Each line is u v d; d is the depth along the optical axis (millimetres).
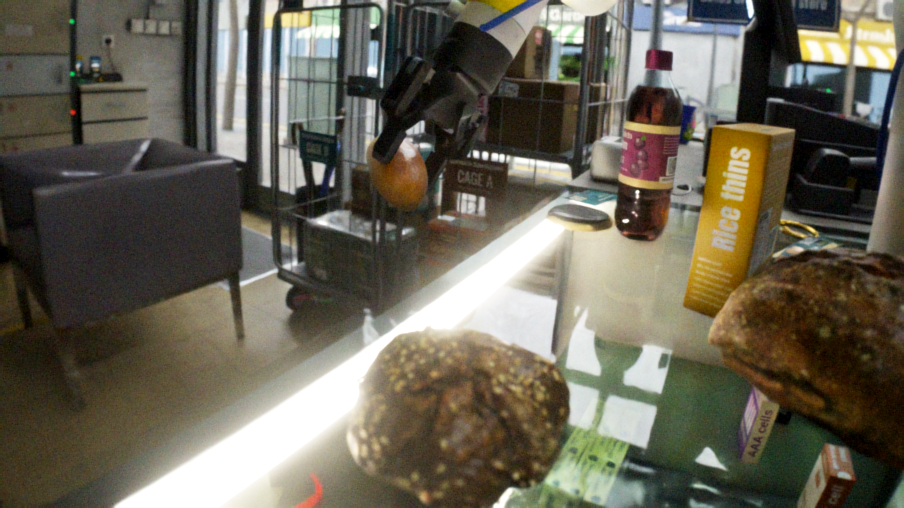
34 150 1444
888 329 178
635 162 490
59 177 1471
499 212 1723
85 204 1126
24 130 1908
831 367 187
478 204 2132
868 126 676
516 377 214
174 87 3128
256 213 3144
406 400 187
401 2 2222
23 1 1816
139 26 2786
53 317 1057
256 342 1656
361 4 1466
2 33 1754
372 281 1563
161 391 1290
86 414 1110
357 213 1989
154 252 1324
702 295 336
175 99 3148
